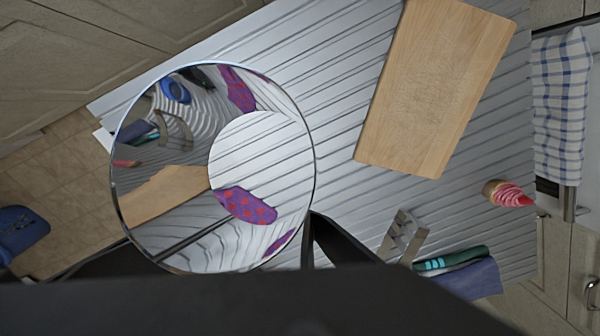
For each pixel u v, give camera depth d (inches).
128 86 13.82
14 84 23.70
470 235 20.42
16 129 34.40
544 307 34.59
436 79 14.22
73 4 17.70
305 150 16.28
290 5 12.78
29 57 20.99
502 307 47.67
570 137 18.25
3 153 42.47
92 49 24.32
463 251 20.68
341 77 14.89
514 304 42.33
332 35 13.50
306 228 2.64
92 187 48.68
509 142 17.06
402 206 18.68
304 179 17.62
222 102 4.00
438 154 16.27
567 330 32.05
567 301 29.91
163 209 3.44
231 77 3.06
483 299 53.42
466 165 17.58
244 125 15.68
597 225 21.24
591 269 24.86
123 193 2.90
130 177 3.04
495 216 19.76
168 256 2.84
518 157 17.62
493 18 13.11
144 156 3.26
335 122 15.56
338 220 18.79
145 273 2.91
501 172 18.31
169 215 3.47
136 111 2.85
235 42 13.43
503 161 17.71
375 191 17.94
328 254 3.31
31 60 21.49
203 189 4.72
